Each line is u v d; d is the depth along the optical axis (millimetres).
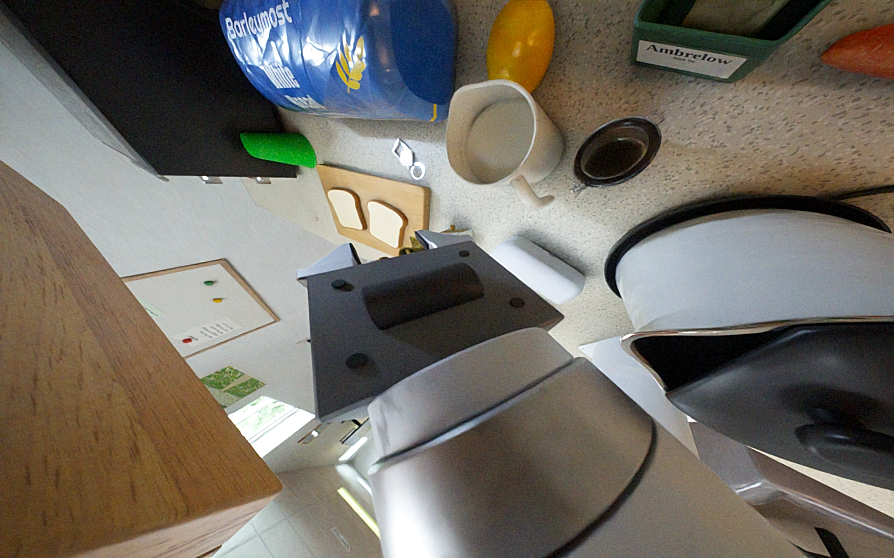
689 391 106
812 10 110
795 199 159
